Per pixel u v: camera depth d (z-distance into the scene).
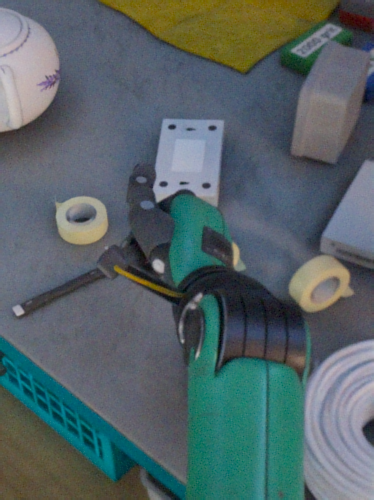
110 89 1.285
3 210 1.154
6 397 1.760
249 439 0.638
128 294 1.035
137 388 0.950
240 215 1.092
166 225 0.850
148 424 0.920
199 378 0.676
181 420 0.918
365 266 1.013
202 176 1.110
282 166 1.136
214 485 0.634
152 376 0.957
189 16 1.367
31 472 1.645
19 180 1.187
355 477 0.792
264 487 0.625
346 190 1.095
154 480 1.504
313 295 0.964
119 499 1.587
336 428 0.828
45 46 1.203
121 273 0.715
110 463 1.578
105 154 1.197
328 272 0.951
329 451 0.812
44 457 1.662
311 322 0.975
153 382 0.952
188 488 0.657
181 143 1.155
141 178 0.923
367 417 0.865
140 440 0.910
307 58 1.235
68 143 1.221
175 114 1.230
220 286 0.722
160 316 1.008
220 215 0.882
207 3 1.383
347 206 1.045
